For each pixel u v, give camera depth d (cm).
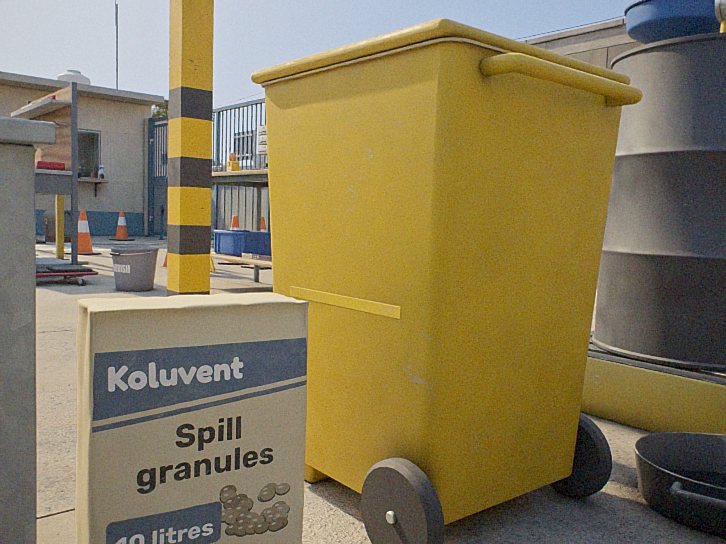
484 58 94.9
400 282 102.9
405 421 104.5
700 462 144.8
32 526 60.9
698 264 175.0
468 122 95.1
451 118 93.7
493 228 102.0
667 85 177.8
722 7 171.8
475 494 108.4
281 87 124.6
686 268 176.6
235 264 667.8
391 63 100.8
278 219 129.0
